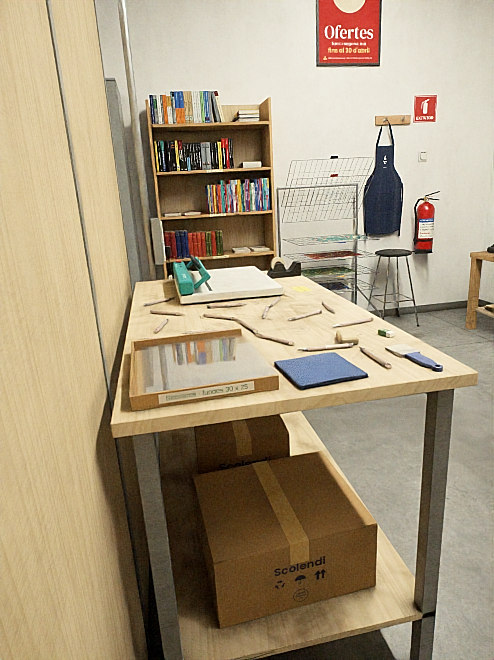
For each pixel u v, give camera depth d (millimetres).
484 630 1321
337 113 3819
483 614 1370
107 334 1174
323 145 3868
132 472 1399
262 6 3489
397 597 1185
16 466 426
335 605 1172
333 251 4145
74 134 996
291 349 1120
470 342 3607
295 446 1894
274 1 3496
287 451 1511
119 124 3029
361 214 4102
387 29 3716
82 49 1322
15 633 381
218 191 3508
